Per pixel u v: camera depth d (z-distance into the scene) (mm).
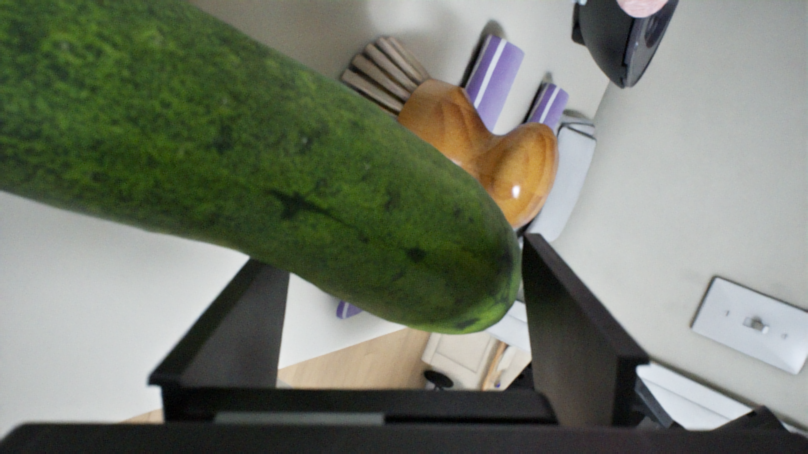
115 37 82
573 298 111
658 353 734
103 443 69
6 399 162
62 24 78
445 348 3873
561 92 473
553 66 499
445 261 134
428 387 4294
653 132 740
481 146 237
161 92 86
